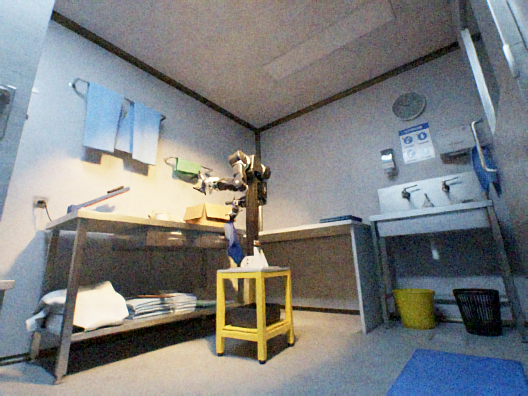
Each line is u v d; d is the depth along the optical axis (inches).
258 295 55.81
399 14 82.16
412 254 90.98
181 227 71.00
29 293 62.55
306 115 131.27
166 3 76.36
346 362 51.56
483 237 79.93
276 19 82.59
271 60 99.18
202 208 85.51
